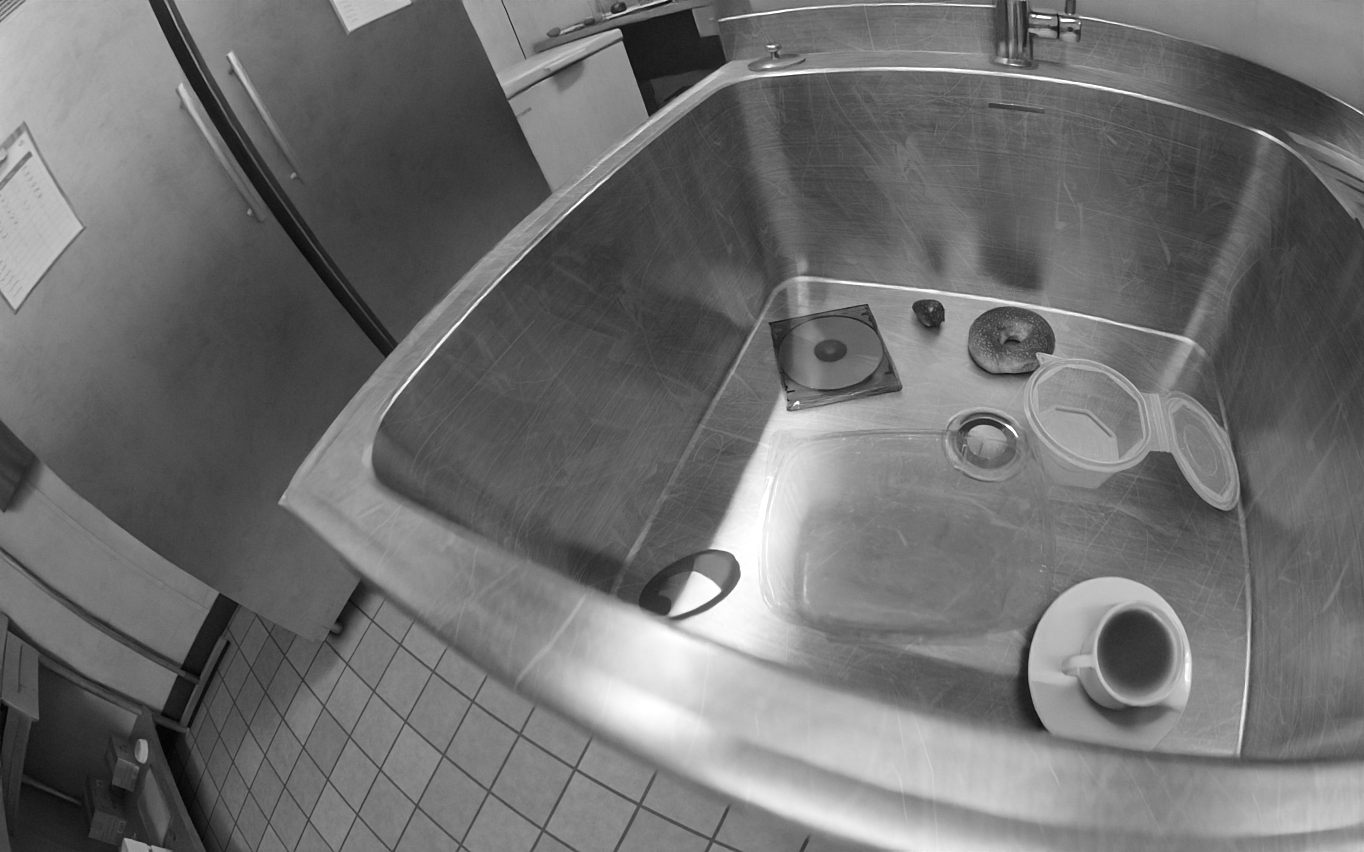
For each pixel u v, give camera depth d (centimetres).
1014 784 8.6
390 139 103.4
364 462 22.0
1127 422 41.4
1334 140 19.7
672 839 77.1
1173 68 29.4
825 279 65.9
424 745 98.1
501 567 16.1
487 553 16.7
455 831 83.5
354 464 22.1
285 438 98.0
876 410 50.9
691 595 42.8
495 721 99.5
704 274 51.3
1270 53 20.3
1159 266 41.0
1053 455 38.9
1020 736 9.3
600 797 84.9
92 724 74.5
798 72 45.5
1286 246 25.3
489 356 30.4
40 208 32.2
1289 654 19.0
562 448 37.7
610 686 12.8
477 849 80.3
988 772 9.0
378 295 114.0
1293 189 22.5
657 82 277.6
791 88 47.2
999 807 8.4
